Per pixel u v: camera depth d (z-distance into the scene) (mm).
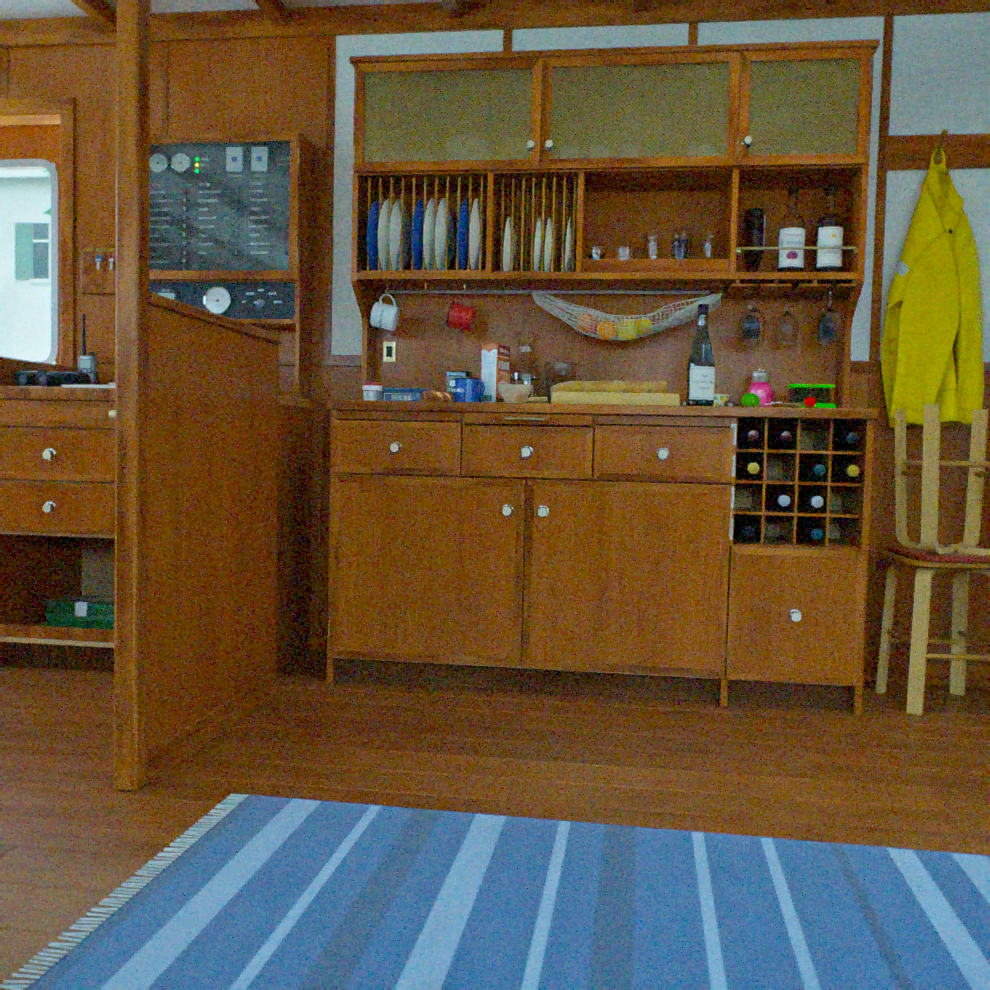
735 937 1466
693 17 3157
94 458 2963
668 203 3191
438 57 3012
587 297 3242
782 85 2887
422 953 1398
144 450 2014
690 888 1627
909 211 3113
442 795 2046
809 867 1721
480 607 2888
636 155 2955
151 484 2060
